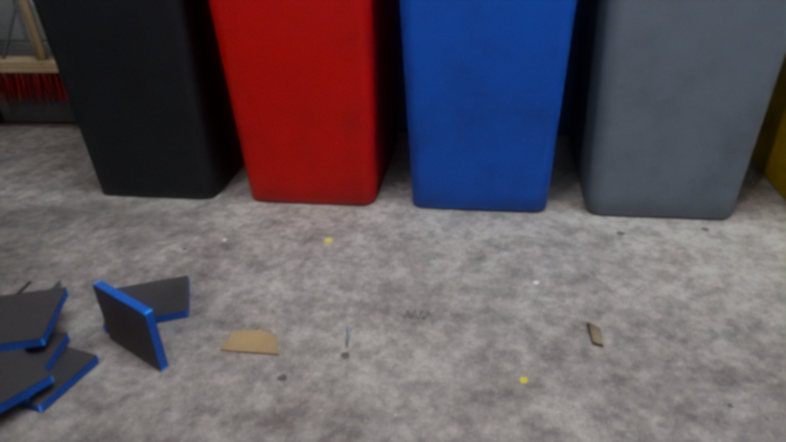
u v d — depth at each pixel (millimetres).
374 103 1129
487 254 1051
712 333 855
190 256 1077
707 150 1055
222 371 822
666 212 1128
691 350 827
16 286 1014
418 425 730
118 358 851
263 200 1244
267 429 732
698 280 965
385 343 860
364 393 778
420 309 924
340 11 1021
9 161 1482
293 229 1148
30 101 1681
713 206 1108
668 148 1063
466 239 1096
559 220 1144
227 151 1308
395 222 1159
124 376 819
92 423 750
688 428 713
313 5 1023
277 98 1121
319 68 1079
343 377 804
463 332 875
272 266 1041
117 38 1104
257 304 949
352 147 1151
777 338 842
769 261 1004
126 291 968
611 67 1008
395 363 824
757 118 1015
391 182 1310
